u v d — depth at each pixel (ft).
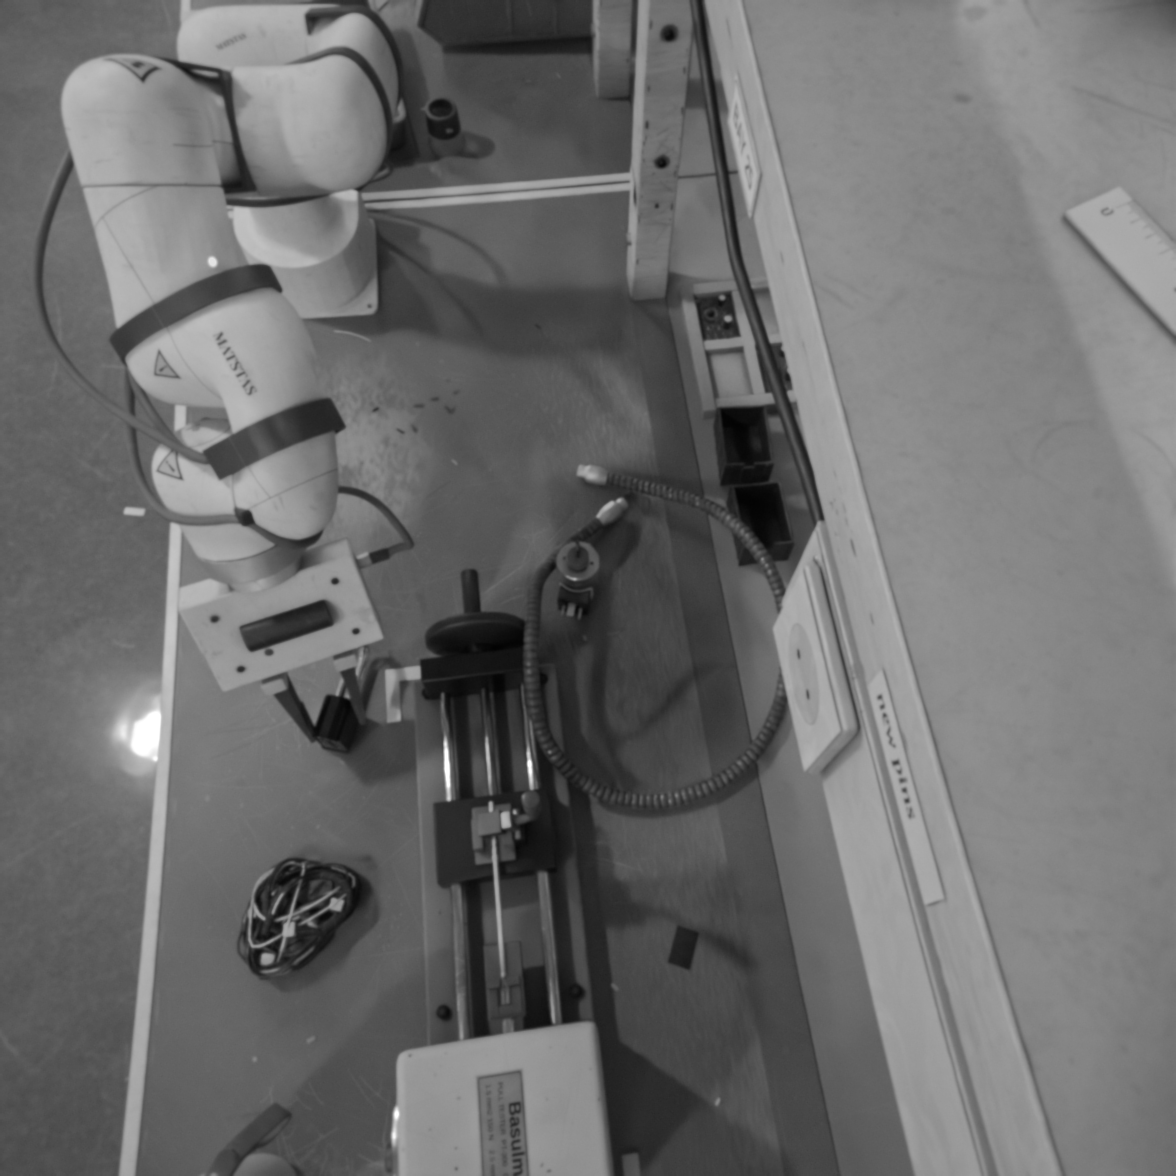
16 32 7.639
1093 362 1.404
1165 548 1.287
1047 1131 1.017
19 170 7.127
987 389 1.383
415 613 3.028
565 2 3.915
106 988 5.010
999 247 1.485
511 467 3.247
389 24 4.053
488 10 3.903
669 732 2.891
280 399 2.084
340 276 3.352
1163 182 1.537
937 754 1.171
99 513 6.072
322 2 3.890
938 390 1.381
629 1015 2.584
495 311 3.504
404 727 2.881
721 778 2.795
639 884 2.715
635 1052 2.550
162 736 2.856
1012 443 1.348
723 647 3.004
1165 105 1.599
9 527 6.020
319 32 2.701
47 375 6.460
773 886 2.721
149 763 5.460
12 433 6.281
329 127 2.229
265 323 2.049
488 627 2.672
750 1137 2.483
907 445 1.344
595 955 2.640
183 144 1.999
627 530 3.161
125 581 5.895
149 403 2.212
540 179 3.756
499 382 3.383
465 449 3.271
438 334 3.457
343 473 3.223
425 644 2.749
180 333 2.044
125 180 1.970
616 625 3.026
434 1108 2.057
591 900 2.696
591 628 3.020
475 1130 2.043
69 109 1.953
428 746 2.786
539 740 2.674
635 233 3.249
